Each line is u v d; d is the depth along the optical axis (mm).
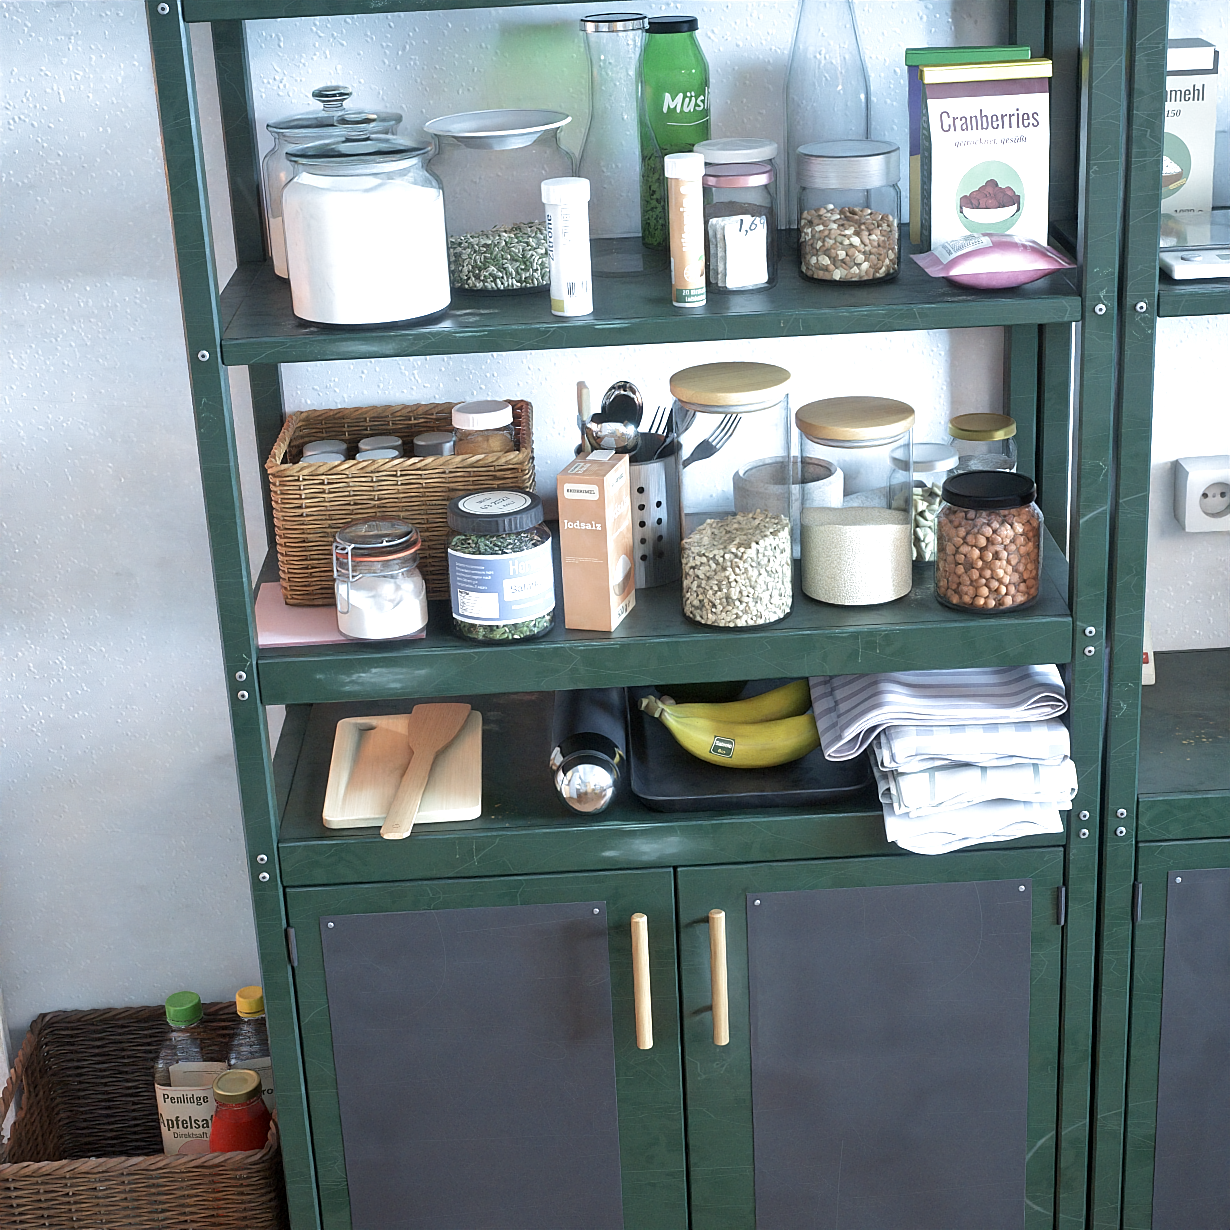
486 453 2095
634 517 2133
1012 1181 2253
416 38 2195
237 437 2336
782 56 2210
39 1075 2532
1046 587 2110
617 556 2054
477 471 2096
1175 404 2348
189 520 2368
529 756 2255
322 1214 2248
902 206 2266
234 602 2008
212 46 2193
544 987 2159
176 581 2392
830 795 2102
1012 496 2016
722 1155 2234
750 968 2157
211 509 1976
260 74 2204
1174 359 2330
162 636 2414
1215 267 1953
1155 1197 2264
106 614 2403
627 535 2079
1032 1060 2203
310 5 1825
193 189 1875
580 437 2345
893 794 2072
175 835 2500
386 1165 2228
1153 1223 2275
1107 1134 2234
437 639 2059
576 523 2027
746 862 2123
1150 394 1959
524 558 2011
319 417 2286
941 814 2079
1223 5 2202
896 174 1991
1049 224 2232
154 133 2222
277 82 2207
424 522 2112
